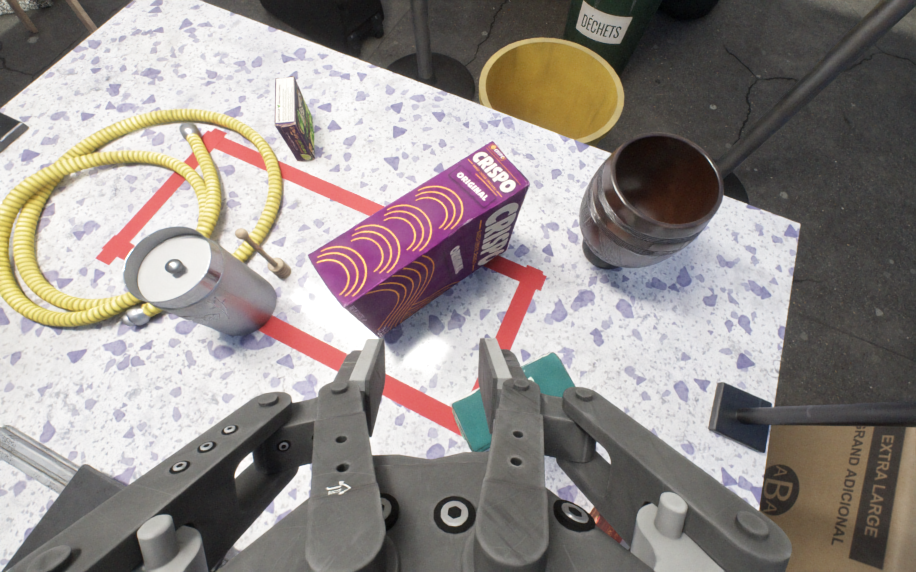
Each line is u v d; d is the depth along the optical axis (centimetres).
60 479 37.7
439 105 59.1
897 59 179.5
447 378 44.0
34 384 42.4
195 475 7.7
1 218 46.6
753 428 41.8
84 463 39.7
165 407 42.0
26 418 41.1
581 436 10.8
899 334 129.4
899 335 129.2
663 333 46.7
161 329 45.1
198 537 7.2
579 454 11.0
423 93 59.9
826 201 148.6
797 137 160.1
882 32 82.8
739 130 160.6
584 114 107.4
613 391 44.0
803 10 190.6
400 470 8.2
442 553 6.4
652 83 169.2
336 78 60.5
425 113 58.4
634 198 46.3
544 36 178.3
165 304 33.5
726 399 42.8
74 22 172.7
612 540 6.8
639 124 160.2
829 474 78.0
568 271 49.4
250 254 48.1
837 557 68.4
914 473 65.5
